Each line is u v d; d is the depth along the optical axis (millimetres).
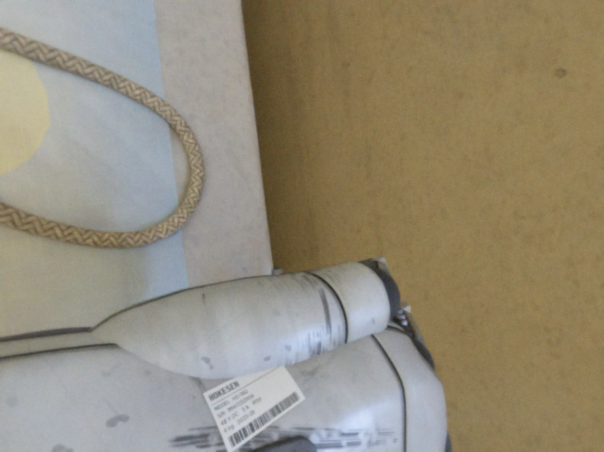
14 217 185
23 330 192
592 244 263
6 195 191
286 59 433
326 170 411
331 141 403
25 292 194
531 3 273
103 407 54
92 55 226
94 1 229
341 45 383
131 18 245
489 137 299
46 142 205
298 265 454
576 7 256
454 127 316
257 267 309
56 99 210
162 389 59
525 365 298
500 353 310
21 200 195
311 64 410
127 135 237
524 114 282
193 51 279
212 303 71
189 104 273
